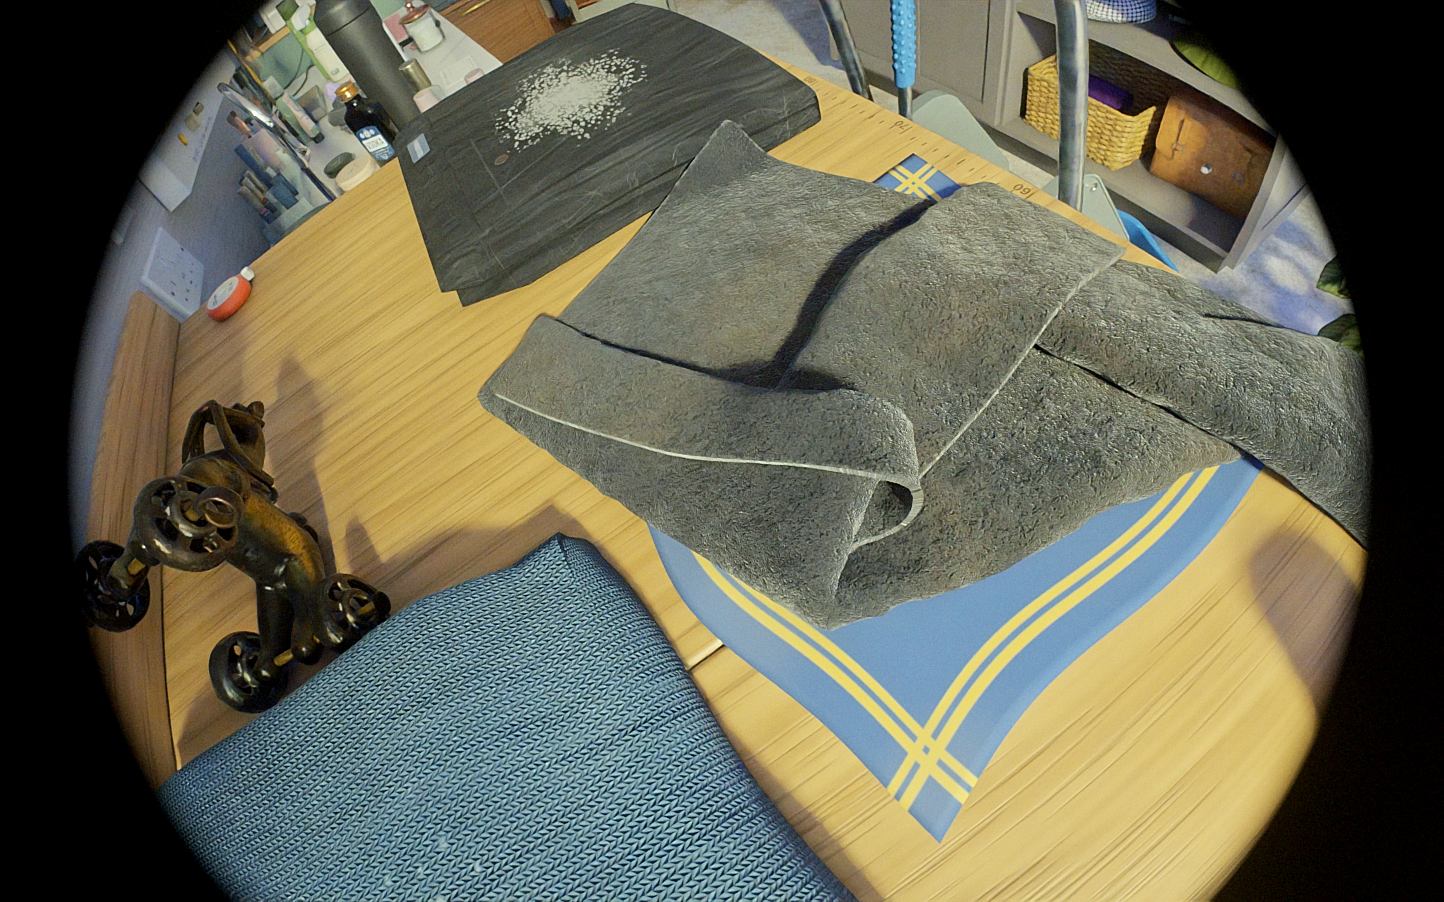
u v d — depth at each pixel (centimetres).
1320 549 18.3
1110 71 135.8
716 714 21.8
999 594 21.1
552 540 24.6
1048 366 24.1
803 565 20.6
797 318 29.4
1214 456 20.1
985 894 16.8
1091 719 18.4
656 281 33.5
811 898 15.5
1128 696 18.4
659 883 16.2
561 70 45.0
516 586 23.6
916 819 18.4
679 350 30.4
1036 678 19.5
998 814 17.9
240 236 83.6
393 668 21.1
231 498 19.5
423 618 22.2
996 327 24.0
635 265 34.7
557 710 19.8
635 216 36.4
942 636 21.0
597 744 19.0
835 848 18.7
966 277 25.1
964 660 20.4
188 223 68.7
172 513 19.1
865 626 21.9
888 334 25.9
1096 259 24.9
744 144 35.2
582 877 16.4
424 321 38.5
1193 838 15.7
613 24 47.4
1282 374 19.1
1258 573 18.8
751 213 34.2
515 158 39.4
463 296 36.8
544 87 44.2
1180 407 20.5
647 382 28.2
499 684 20.3
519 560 25.3
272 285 48.3
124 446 36.4
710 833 16.8
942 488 22.6
